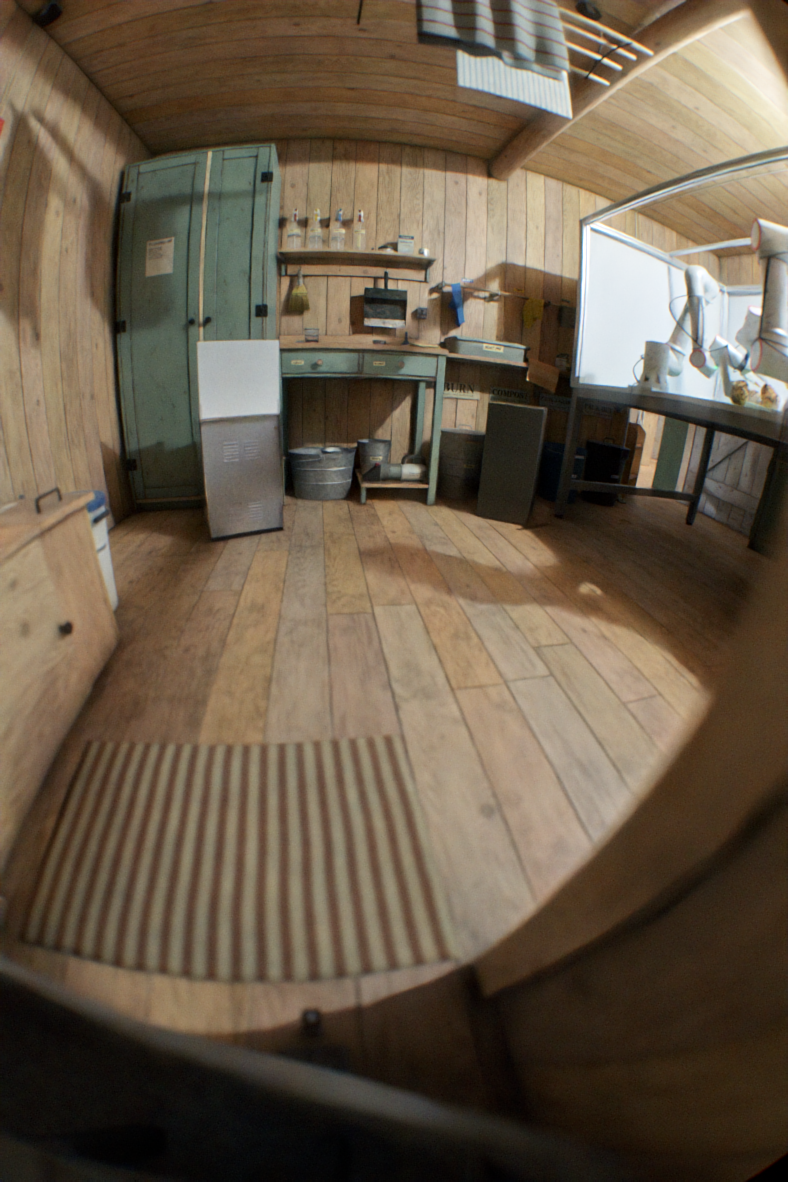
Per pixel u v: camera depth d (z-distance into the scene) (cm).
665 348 124.7
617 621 117.6
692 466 272.1
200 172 123.9
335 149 154.3
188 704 81.7
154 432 185.3
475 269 199.9
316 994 34.0
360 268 193.4
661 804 15.9
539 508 231.8
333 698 86.9
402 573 144.4
